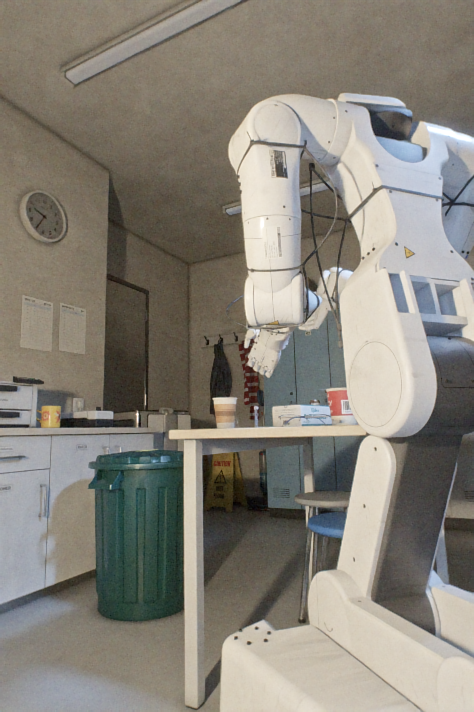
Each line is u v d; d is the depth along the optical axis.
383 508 0.698
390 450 0.694
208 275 5.033
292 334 3.932
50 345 2.694
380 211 0.744
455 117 2.833
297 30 2.189
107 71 2.408
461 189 0.888
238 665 0.694
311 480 2.143
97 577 1.891
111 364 3.921
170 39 2.222
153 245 4.625
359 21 2.149
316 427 1.111
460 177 0.868
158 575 1.799
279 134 0.710
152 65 2.376
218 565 2.476
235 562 2.525
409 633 0.598
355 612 0.695
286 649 0.702
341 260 4.349
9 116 2.600
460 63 2.413
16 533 1.895
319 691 0.587
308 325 1.594
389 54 2.343
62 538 2.096
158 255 4.685
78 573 2.156
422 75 2.489
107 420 2.438
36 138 2.755
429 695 0.547
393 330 0.634
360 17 2.129
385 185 0.734
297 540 2.996
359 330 0.711
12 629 1.716
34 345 2.595
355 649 0.692
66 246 2.881
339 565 0.803
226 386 4.663
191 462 1.295
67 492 2.146
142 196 3.680
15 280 2.529
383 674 0.628
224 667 0.727
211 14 2.021
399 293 0.681
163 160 3.203
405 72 2.465
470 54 2.356
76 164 3.028
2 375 2.403
